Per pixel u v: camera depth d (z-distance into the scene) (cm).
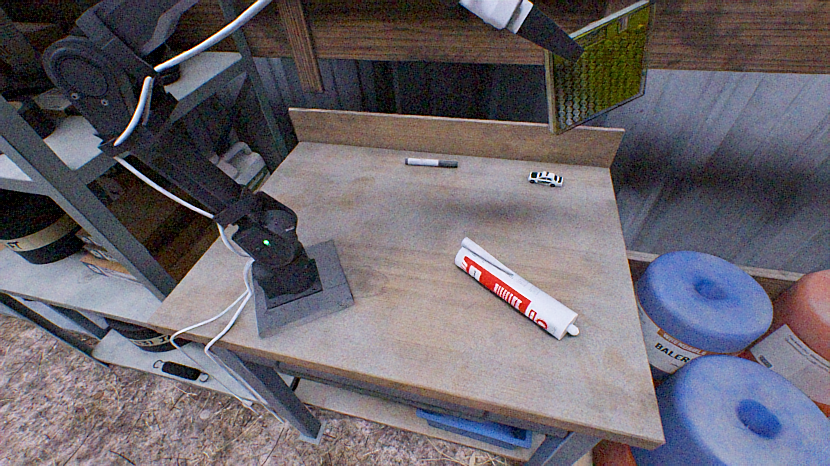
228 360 80.4
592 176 83.4
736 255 125.1
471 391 51.4
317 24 80.7
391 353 56.2
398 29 77.2
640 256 108.7
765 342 86.5
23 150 48.6
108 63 32.5
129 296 97.9
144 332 131.8
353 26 79.1
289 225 55.5
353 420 130.0
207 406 136.9
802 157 94.1
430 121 87.8
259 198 54.3
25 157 48.9
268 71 114.9
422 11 73.6
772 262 119.9
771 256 118.3
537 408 49.2
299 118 97.0
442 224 75.5
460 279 65.3
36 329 166.6
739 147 96.1
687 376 68.2
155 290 72.5
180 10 32.2
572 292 61.8
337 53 84.5
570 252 68.0
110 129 36.7
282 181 90.0
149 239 92.6
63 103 69.4
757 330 73.8
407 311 61.3
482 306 61.0
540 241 70.4
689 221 116.4
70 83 33.1
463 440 103.8
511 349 55.4
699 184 106.5
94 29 31.5
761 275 101.2
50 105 69.1
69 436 132.5
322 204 82.7
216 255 73.5
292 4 77.4
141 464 124.5
